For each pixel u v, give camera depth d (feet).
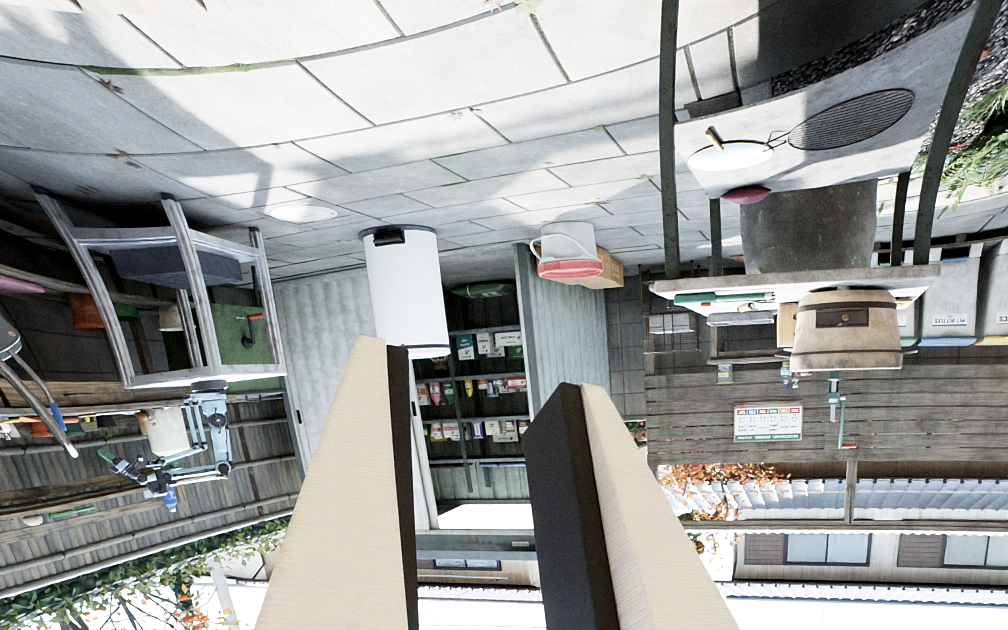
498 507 19.999
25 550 10.789
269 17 5.420
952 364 15.969
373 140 6.907
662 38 4.990
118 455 12.262
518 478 19.657
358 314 13.831
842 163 6.361
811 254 7.806
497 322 17.954
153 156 7.448
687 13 5.414
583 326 15.745
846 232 7.710
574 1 5.191
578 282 13.913
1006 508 43.884
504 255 13.491
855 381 16.166
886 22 6.011
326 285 13.734
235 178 7.818
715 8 5.423
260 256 9.809
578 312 15.294
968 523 16.824
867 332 5.522
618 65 5.832
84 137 7.325
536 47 5.554
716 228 7.514
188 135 6.947
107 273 11.676
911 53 4.846
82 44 6.087
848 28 5.939
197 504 14.102
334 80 5.934
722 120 5.208
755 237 8.043
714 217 7.467
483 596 60.126
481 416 18.920
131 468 9.890
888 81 5.064
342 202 8.828
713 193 7.146
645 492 0.195
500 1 5.143
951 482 37.894
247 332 12.252
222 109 6.457
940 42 4.842
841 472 40.845
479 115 6.452
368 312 13.750
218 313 11.575
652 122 6.855
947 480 37.688
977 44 4.629
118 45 5.985
